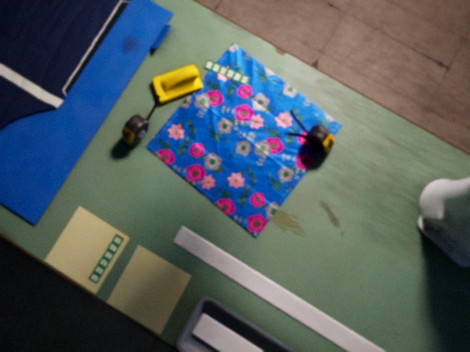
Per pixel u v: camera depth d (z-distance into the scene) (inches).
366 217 41.45
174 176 42.16
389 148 42.64
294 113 43.22
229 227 41.30
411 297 40.16
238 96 43.53
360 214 41.51
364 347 39.38
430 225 40.88
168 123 43.04
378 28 77.19
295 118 41.52
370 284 40.37
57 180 41.89
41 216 41.49
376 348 39.37
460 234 37.85
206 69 44.10
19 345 67.83
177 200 41.75
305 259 40.77
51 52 44.07
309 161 42.36
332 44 76.66
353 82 75.41
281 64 44.19
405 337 39.54
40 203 41.50
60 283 69.49
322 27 77.23
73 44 44.22
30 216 41.28
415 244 41.01
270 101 43.44
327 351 39.33
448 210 37.40
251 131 42.89
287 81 43.87
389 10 77.80
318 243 41.03
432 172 42.22
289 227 41.29
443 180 41.33
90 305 68.89
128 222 41.38
